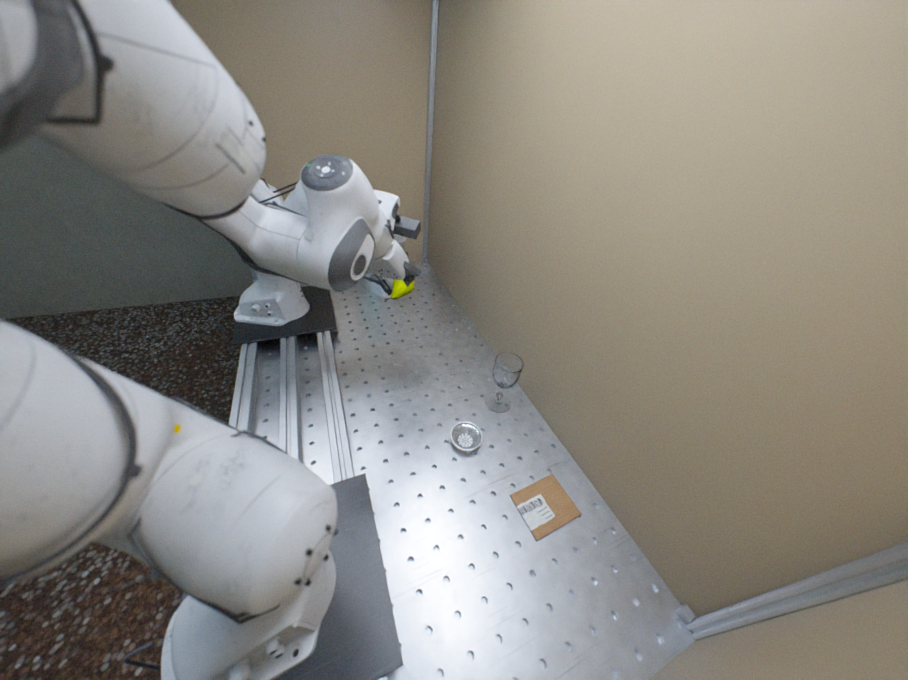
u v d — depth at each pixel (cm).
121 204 193.9
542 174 69.3
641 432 56.9
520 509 65.3
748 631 41.7
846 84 29.5
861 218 30.0
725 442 44.3
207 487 23.7
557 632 51.0
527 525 63.1
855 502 33.6
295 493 24.8
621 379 59.0
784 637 33.9
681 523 52.6
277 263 42.9
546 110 65.0
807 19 31.0
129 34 15.3
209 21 85.6
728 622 46.6
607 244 56.8
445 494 66.7
